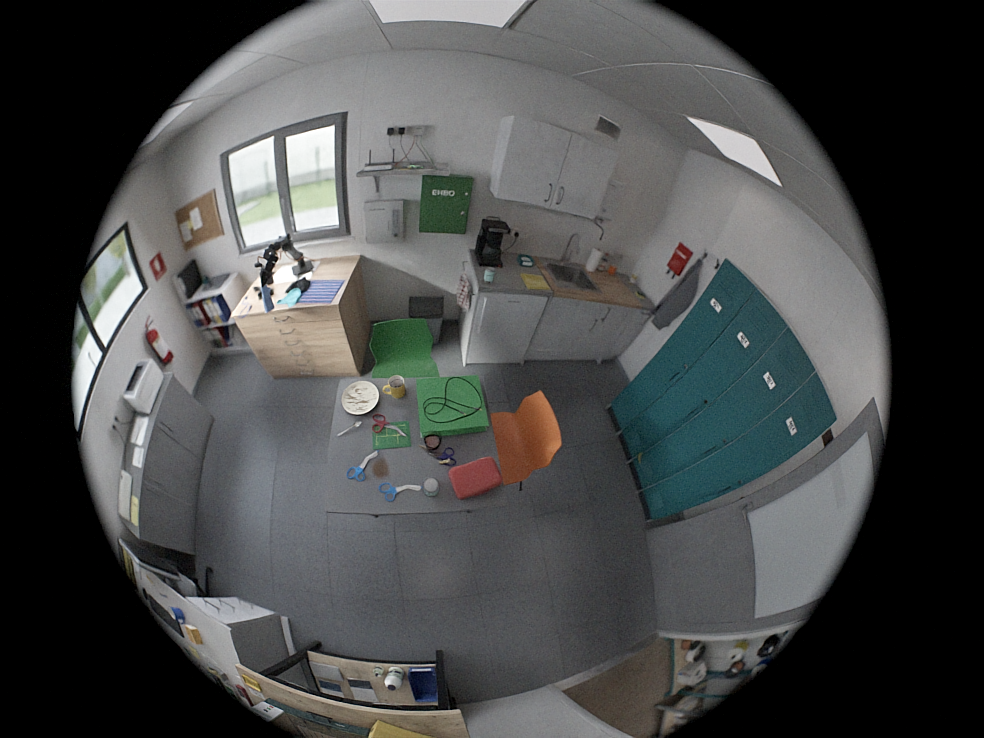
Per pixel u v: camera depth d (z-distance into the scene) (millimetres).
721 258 1271
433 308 2157
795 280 631
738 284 900
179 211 700
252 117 540
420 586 1207
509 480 1329
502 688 715
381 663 655
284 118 709
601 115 1070
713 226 1252
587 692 618
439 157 1350
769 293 894
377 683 529
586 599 1228
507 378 2382
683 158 1234
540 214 1828
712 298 1118
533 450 1400
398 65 673
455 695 645
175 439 874
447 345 2517
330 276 1618
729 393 1036
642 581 1295
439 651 892
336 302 1445
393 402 1214
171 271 940
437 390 1215
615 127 1135
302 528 1247
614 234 2010
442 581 1255
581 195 1426
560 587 1294
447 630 1025
